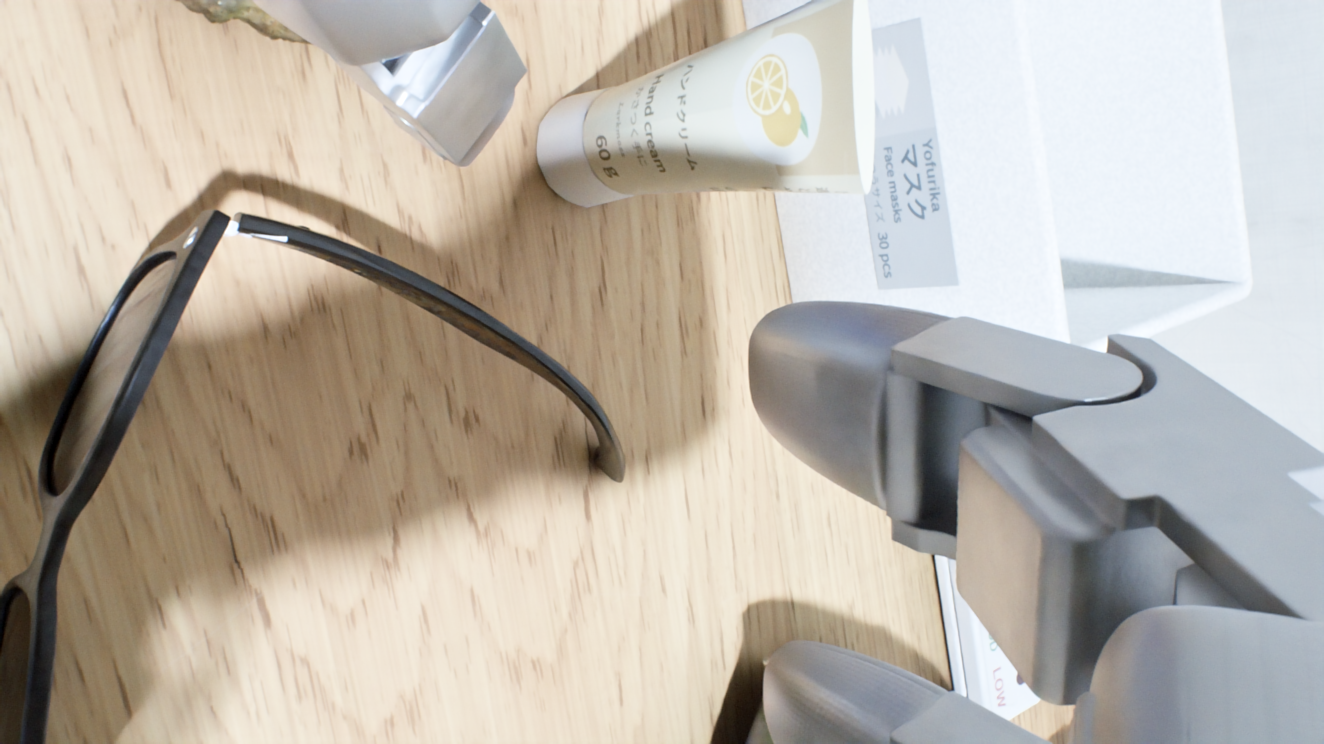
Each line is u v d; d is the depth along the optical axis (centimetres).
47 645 22.4
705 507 37.7
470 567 33.1
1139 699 8.4
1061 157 40.6
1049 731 47.9
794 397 16.0
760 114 27.4
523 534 34.0
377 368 31.4
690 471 37.3
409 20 20.3
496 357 33.4
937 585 43.9
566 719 35.0
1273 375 39.7
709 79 28.3
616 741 36.1
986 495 12.5
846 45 25.7
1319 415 38.8
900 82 33.6
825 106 26.3
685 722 37.5
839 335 15.5
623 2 35.4
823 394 15.5
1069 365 13.6
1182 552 11.4
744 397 38.5
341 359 30.8
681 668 37.4
